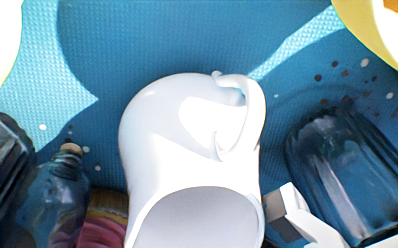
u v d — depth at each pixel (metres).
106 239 0.226
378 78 0.220
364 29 0.103
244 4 0.187
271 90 0.219
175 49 0.199
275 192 0.149
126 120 0.183
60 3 0.180
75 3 0.180
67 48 0.194
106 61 0.200
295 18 0.194
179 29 0.192
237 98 0.183
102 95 0.212
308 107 0.229
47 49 0.193
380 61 0.213
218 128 0.159
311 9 0.191
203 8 0.187
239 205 0.187
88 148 0.233
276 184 0.269
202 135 0.153
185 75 0.183
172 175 0.138
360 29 0.107
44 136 0.226
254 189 0.146
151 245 0.167
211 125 0.159
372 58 0.212
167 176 0.138
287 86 0.219
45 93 0.209
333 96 0.226
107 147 0.236
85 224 0.223
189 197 0.219
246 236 0.166
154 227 0.178
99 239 0.224
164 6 0.184
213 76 0.182
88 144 0.233
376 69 0.216
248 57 0.205
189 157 0.143
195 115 0.162
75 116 0.219
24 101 0.211
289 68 0.211
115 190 0.259
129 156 0.169
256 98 0.128
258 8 0.189
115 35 0.191
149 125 0.166
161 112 0.167
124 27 0.189
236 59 0.205
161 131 0.159
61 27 0.187
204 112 0.164
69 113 0.218
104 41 0.193
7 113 0.215
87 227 0.222
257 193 0.147
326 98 0.226
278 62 0.209
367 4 0.094
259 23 0.194
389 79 0.221
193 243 0.180
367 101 0.230
